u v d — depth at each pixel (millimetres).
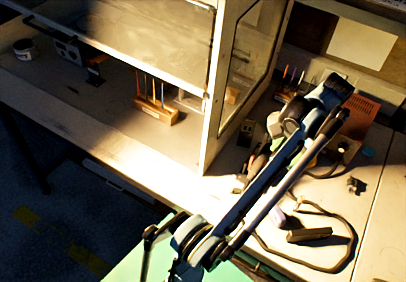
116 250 1776
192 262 475
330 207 1005
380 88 1222
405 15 849
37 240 1777
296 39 1309
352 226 971
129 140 1107
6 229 1801
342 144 1044
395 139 1207
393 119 1292
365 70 1246
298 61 1325
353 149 1037
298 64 1334
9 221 1831
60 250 1753
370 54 1197
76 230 1828
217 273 930
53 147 2169
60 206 1911
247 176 950
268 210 457
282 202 1003
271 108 1259
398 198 1045
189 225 488
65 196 1953
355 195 1040
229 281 918
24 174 2025
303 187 1043
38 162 2087
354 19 866
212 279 918
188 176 1035
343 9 864
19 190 1954
